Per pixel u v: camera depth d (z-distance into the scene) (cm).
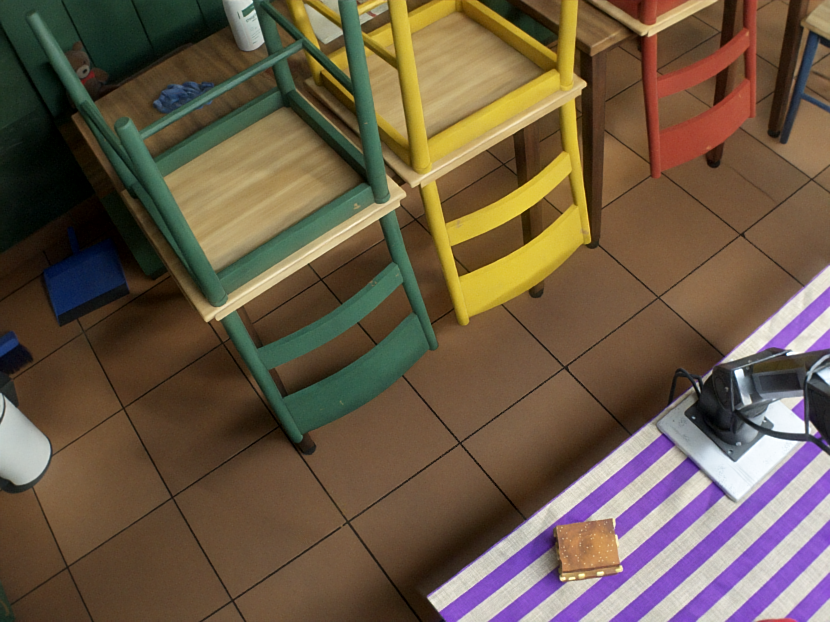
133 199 162.2
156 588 197.0
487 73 166.6
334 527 199.7
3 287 263.6
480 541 192.1
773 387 89.4
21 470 213.7
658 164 196.4
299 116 167.9
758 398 99.3
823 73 261.4
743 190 238.0
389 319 231.7
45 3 213.7
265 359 157.3
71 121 235.4
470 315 183.6
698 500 107.4
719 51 184.4
